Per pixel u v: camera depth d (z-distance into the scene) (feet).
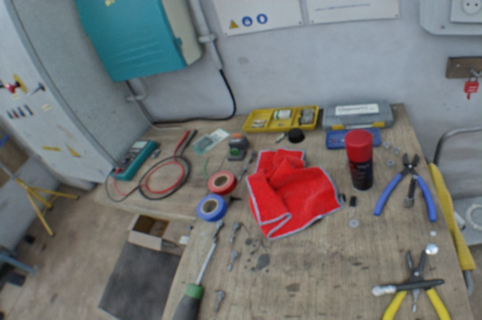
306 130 1.929
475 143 2.677
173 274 2.611
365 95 2.141
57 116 1.114
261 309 0.732
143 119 2.073
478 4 1.243
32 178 2.893
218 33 1.669
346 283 0.865
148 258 2.769
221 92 2.048
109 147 1.551
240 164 1.605
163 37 1.307
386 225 1.138
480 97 2.203
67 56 1.098
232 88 2.026
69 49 1.111
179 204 1.258
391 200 1.281
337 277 0.894
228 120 2.139
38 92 0.931
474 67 1.896
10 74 0.755
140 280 2.329
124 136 1.768
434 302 0.719
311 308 0.753
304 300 0.788
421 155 1.583
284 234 1.103
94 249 2.564
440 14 1.322
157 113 2.184
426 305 0.732
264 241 1.070
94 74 1.419
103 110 1.526
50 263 1.774
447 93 2.157
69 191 3.792
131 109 1.903
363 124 1.844
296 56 1.856
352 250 1.021
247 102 2.140
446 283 0.812
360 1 1.574
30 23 0.680
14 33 0.576
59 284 1.501
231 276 0.871
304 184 1.417
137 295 2.053
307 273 0.914
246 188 1.404
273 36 1.728
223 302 0.737
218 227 1.112
